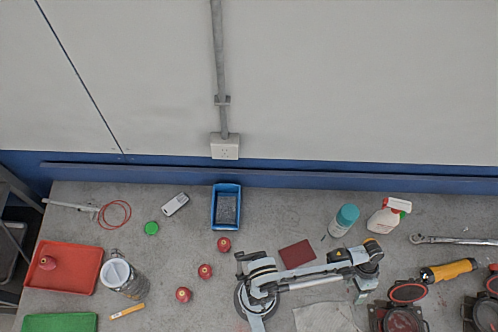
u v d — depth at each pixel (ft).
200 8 2.533
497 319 4.194
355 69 3.009
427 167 4.463
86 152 4.453
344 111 3.520
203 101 3.460
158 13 2.583
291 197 4.853
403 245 4.584
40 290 4.332
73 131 4.016
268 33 2.707
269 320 4.203
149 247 4.558
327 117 3.617
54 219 4.707
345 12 2.520
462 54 2.822
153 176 4.718
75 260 4.475
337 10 2.508
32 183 5.321
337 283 4.383
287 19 2.589
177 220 4.709
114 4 2.529
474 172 4.535
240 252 2.924
